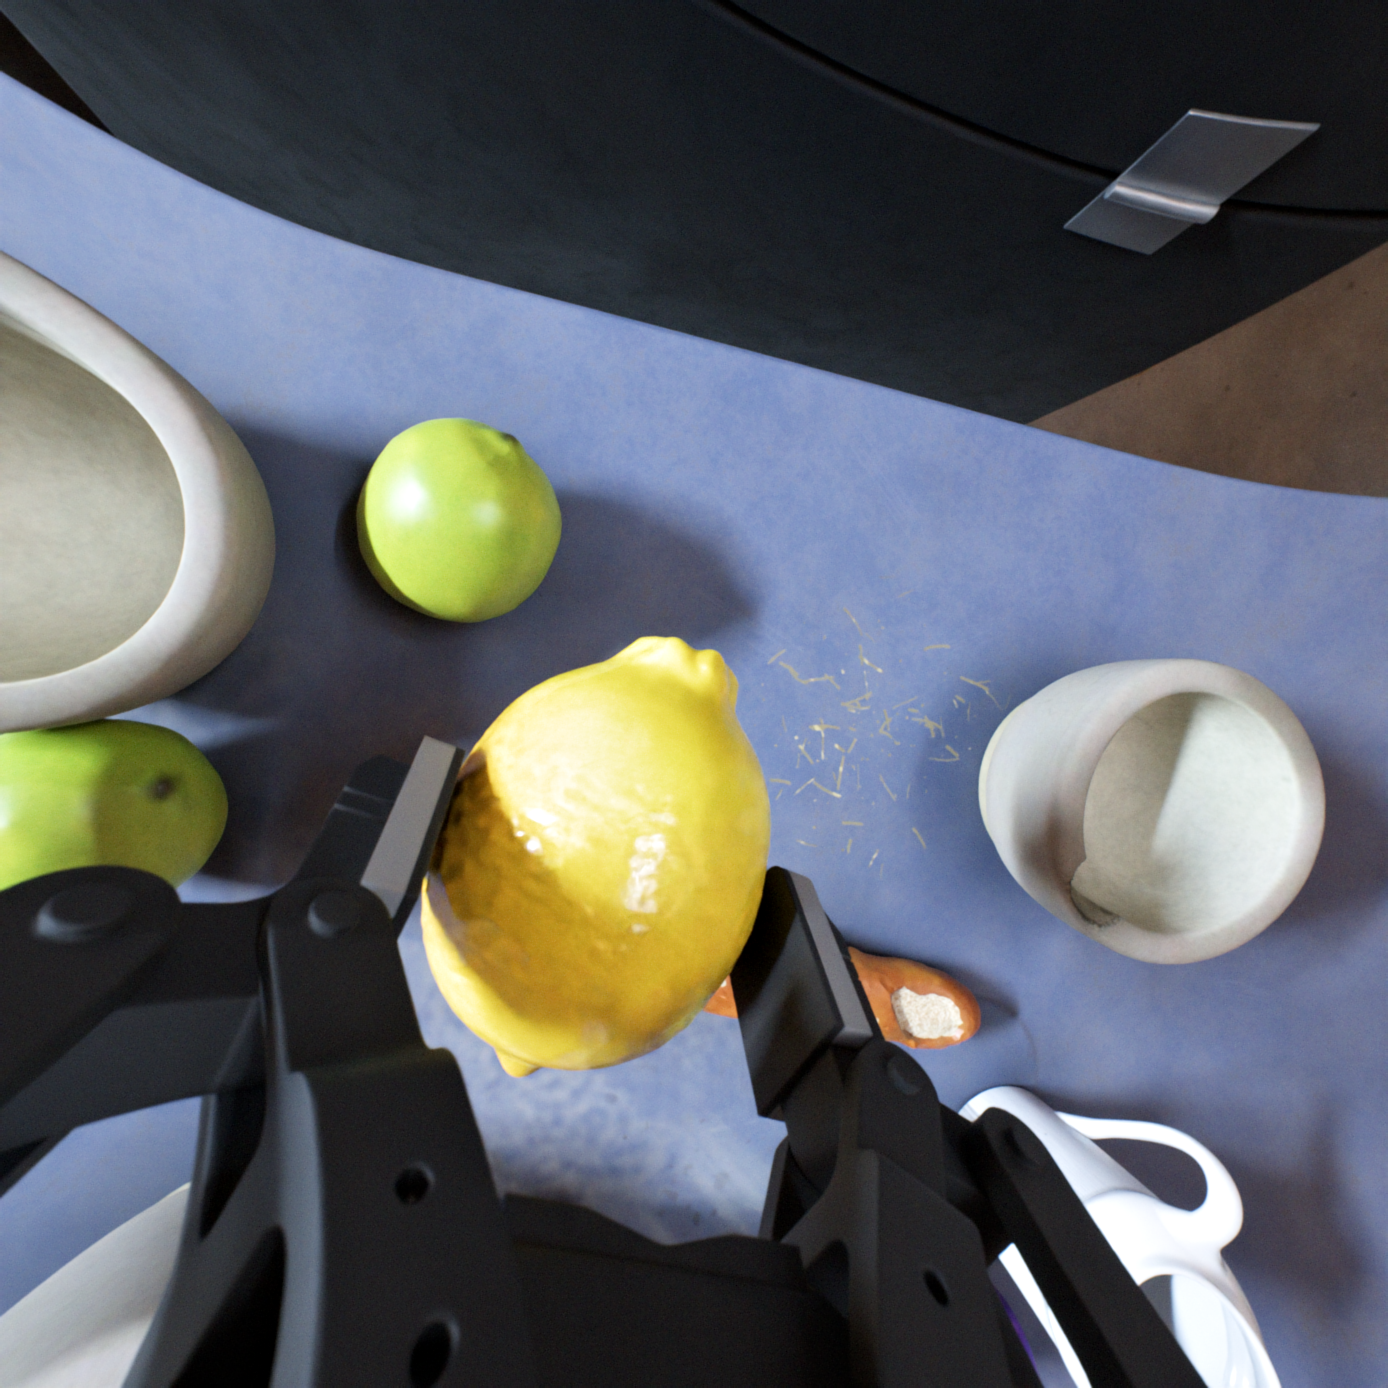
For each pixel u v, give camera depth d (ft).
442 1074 0.201
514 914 0.338
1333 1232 1.347
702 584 1.036
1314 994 1.329
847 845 1.116
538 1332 0.182
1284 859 0.997
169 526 0.834
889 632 1.105
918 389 2.600
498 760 0.372
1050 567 1.156
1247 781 1.048
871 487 1.080
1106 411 3.466
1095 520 1.168
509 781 0.359
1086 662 1.184
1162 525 1.196
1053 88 1.398
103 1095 0.225
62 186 0.856
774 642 1.066
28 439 0.800
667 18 1.397
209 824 0.804
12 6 2.068
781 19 1.354
